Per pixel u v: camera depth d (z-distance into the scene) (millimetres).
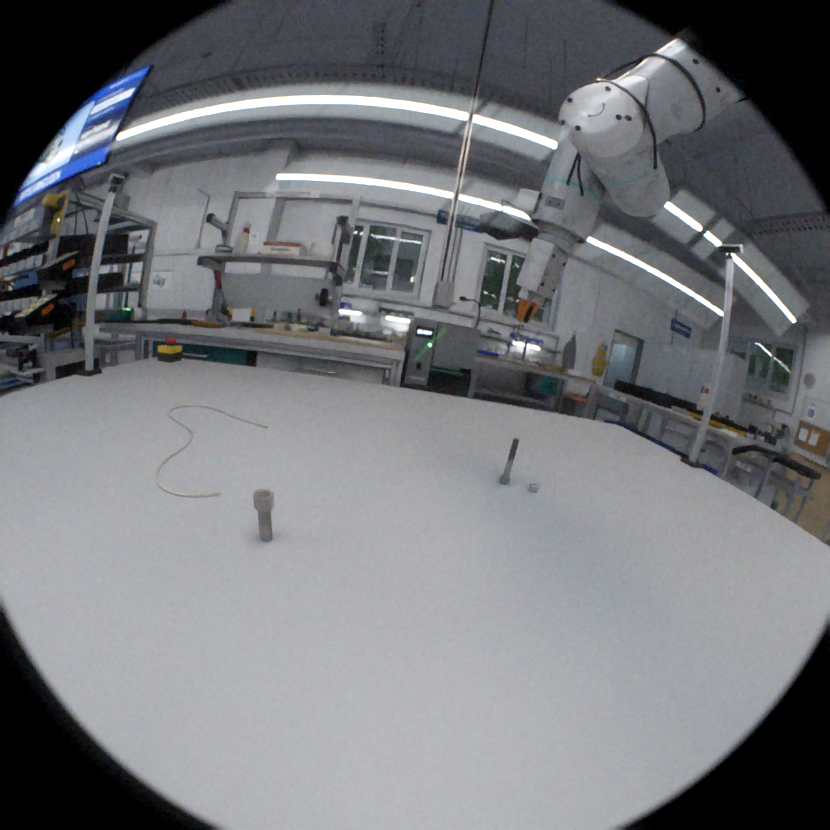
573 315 5794
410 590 221
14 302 592
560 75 1909
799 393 3231
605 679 141
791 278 3074
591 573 260
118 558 155
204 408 516
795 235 2010
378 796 71
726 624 164
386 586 221
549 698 132
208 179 4383
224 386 692
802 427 3117
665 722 94
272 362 1135
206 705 92
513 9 1111
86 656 74
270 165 4152
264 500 223
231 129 2793
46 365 687
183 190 4356
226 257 1362
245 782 60
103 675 72
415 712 122
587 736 101
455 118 3313
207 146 3838
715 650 139
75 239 755
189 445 365
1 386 1500
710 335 5882
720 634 155
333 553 246
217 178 4411
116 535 174
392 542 277
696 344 6175
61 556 122
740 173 1865
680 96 130
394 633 178
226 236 1460
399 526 305
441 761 93
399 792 74
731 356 2811
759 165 1471
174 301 5036
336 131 3075
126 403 443
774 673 85
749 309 4518
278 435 470
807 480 1717
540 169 3379
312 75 1547
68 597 99
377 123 3037
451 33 1616
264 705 106
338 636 166
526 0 950
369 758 91
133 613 122
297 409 622
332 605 191
